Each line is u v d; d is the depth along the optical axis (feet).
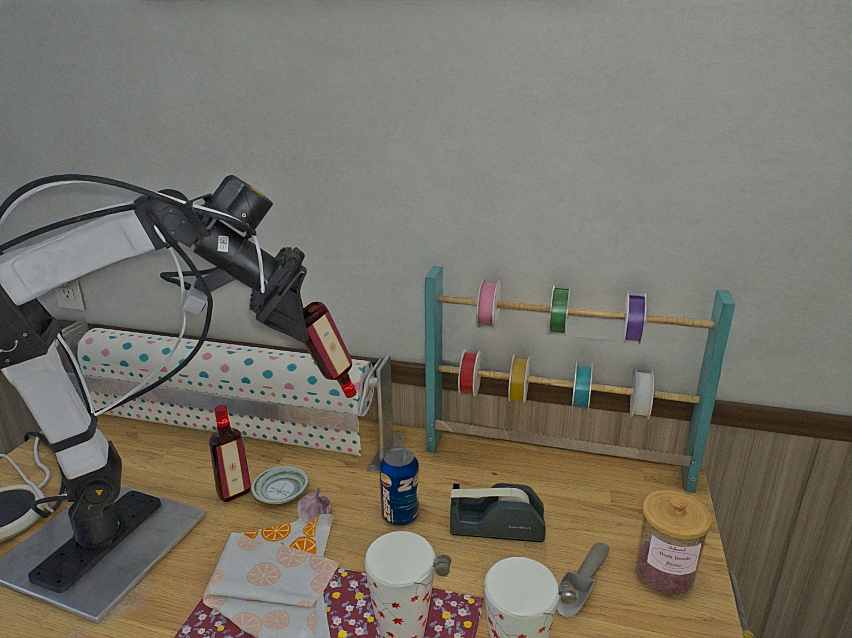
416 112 3.355
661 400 3.592
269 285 2.861
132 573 2.970
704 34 2.871
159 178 3.938
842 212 3.014
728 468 3.698
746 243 3.183
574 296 3.534
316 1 3.261
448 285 3.711
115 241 2.602
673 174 3.143
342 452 3.794
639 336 3.229
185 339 3.990
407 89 3.319
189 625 2.731
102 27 3.631
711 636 2.675
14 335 2.526
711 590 2.899
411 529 3.273
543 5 2.995
